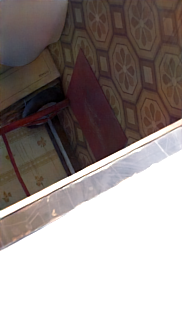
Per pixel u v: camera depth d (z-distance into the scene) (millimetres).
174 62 1815
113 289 516
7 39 2229
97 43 2197
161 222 556
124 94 2125
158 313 516
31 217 524
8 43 2242
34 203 531
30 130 2635
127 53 2036
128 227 545
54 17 2313
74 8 2279
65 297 502
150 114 2011
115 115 2220
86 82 2340
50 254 515
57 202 537
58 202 537
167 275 534
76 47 2350
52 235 523
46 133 2648
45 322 489
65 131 2651
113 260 527
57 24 2344
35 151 2596
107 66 2178
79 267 517
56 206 535
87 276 515
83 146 2531
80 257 521
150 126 2031
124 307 511
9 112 2488
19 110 2521
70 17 2327
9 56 2284
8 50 2261
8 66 2519
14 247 510
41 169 2566
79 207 541
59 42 2470
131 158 576
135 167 573
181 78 1805
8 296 490
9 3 2195
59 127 2661
